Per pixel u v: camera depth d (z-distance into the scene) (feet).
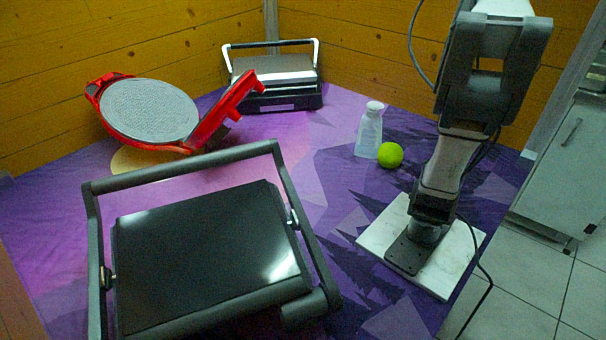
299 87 3.565
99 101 2.898
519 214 5.833
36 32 2.649
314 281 2.089
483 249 2.237
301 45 4.250
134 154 3.181
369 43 3.564
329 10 3.699
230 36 4.022
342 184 2.773
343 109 3.725
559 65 2.538
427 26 3.062
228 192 1.921
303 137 3.321
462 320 4.791
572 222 5.174
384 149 2.805
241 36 4.142
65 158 3.163
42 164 3.085
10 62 2.609
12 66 2.628
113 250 1.813
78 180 2.908
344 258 2.214
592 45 2.257
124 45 3.176
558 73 2.568
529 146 2.858
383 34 3.401
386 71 3.594
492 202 2.567
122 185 1.882
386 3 3.216
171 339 1.506
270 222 1.825
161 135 2.923
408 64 3.379
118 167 3.034
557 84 2.500
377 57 3.583
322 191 2.715
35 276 2.174
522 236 5.904
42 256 2.295
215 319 1.550
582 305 4.910
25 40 2.620
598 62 4.426
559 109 2.572
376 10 3.322
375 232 2.315
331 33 3.837
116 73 3.193
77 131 3.189
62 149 3.158
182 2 3.415
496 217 2.450
